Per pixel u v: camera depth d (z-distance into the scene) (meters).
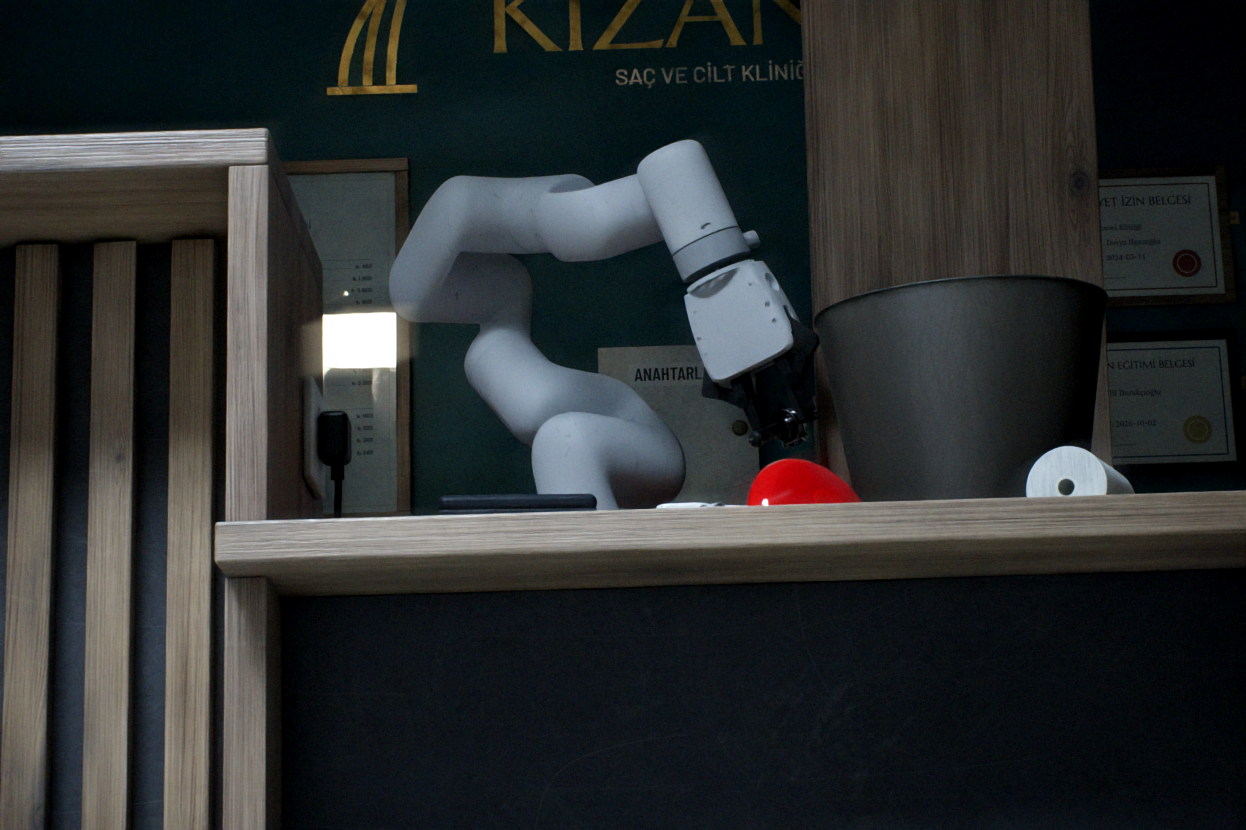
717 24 4.830
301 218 2.252
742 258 2.846
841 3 2.895
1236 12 4.822
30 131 4.798
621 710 2.037
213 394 2.183
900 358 2.455
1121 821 2.011
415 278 3.107
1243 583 2.054
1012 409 2.423
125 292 2.201
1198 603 2.051
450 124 4.790
